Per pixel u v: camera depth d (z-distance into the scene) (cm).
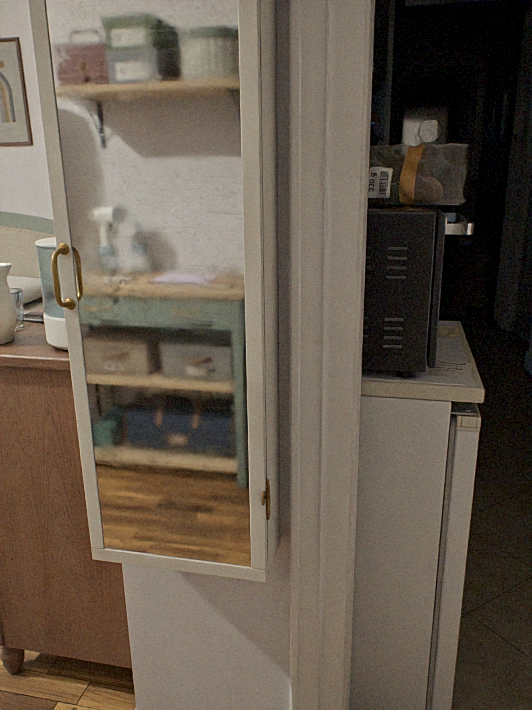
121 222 82.8
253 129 75.1
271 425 92.6
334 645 109.4
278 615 110.9
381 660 126.5
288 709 117.0
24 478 132.3
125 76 76.8
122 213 82.4
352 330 91.4
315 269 88.9
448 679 124.3
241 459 89.7
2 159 340.9
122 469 94.9
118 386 90.6
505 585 183.5
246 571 95.2
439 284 102.4
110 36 75.8
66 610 141.2
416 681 126.1
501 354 405.8
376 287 104.6
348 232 87.2
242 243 79.9
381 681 128.1
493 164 575.4
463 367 115.2
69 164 81.9
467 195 697.7
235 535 93.9
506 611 172.8
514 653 157.9
